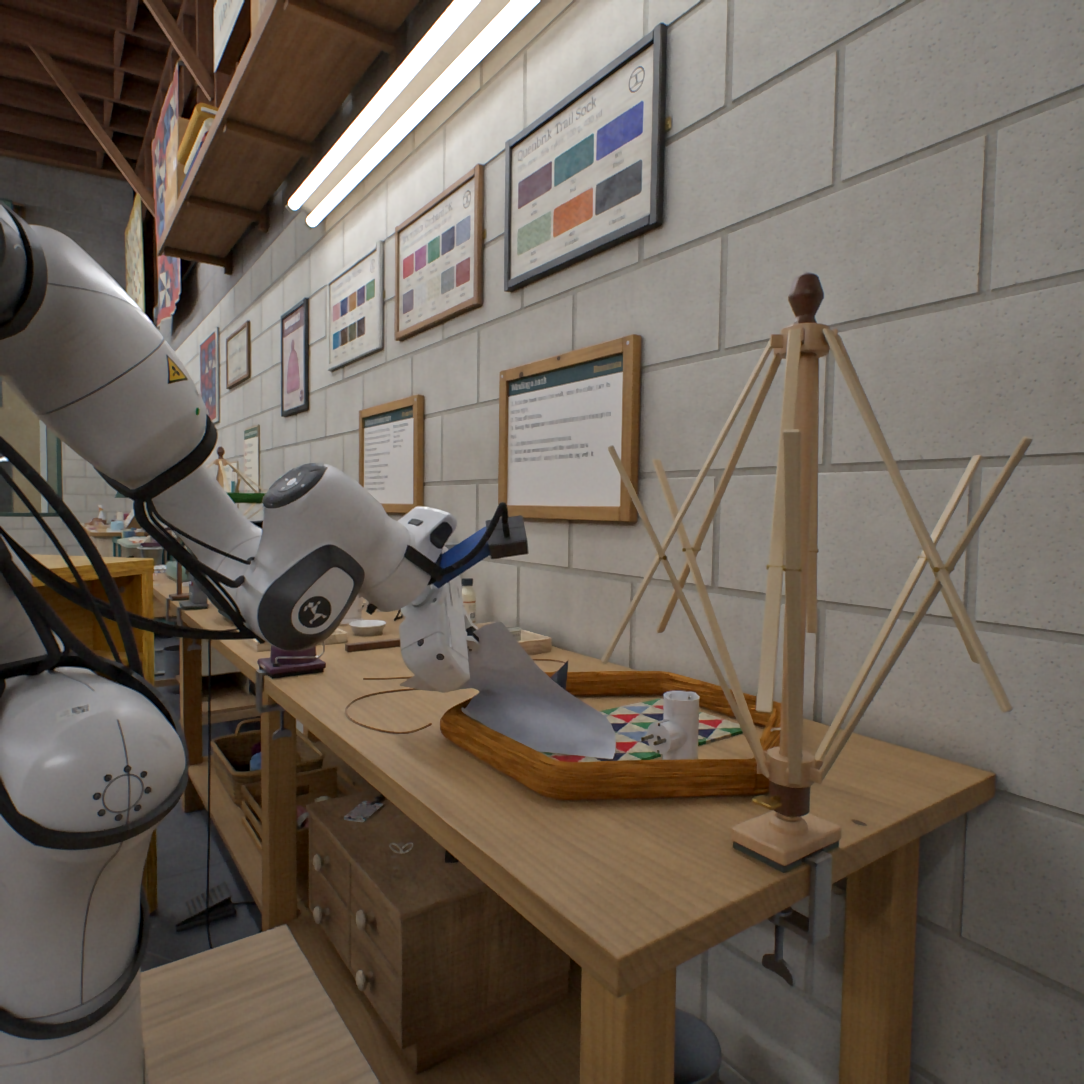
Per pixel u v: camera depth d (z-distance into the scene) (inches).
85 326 19.22
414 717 40.82
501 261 68.46
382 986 48.49
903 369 36.77
